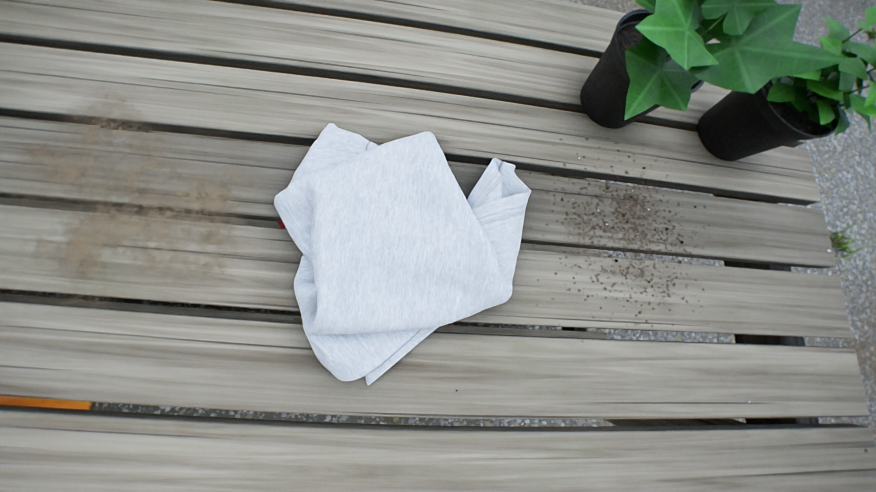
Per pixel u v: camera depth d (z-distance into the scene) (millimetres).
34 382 295
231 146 372
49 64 367
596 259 398
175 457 297
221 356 322
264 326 334
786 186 465
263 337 331
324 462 312
